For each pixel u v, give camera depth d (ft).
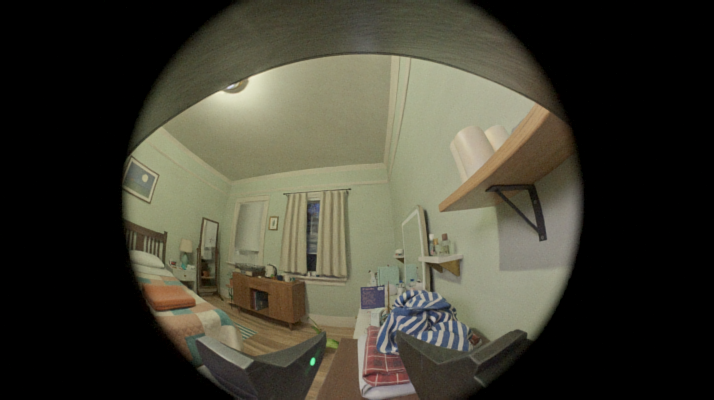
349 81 3.912
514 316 0.491
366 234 7.396
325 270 6.742
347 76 3.732
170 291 1.369
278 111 4.773
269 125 5.363
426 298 1.066
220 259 7.591
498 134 0.697
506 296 0.686
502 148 0.397
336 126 5.850
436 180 2.430
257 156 7.247
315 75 3.610
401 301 1.238
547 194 0.426
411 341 0.186
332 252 7.017
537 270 0.434
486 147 0.617
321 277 6.719
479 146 0.640
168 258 3.528
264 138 6.047
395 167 6.078
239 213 8.755
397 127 4.571
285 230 7.610
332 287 6.601
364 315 2.677
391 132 5.906
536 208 0.530
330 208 7.563
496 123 0.851
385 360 0.667
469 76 0.963
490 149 0.608
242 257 7.129
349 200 8.139
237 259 7.104
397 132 4.748
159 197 3.449
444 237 1.798
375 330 1.135
